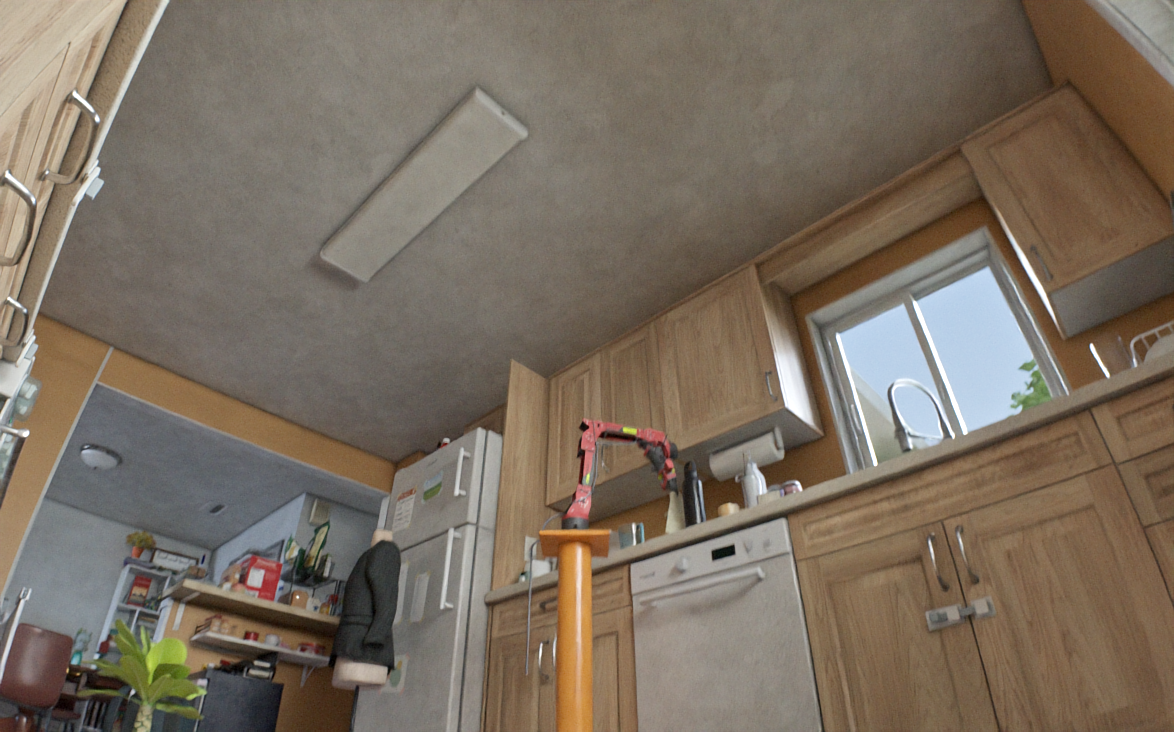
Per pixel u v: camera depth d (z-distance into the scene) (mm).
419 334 3631
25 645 3572
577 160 2681
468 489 2858
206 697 2893
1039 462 1445
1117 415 1357
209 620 3293
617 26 2214
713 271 3232
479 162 2606
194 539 6394
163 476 5166
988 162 2189
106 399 4181
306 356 3793
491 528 2834
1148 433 1294
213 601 3407
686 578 2001
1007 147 2157
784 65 2332
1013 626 1338
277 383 4026
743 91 2423
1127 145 1805
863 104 2459
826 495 1774
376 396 4157
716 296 2898
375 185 2773
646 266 3198
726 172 2735
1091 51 1654
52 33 476
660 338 3044
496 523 2852
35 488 3070
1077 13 1581
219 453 4811
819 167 2712
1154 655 1110
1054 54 2066
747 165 2706
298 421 4413
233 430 4076
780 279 2908
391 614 2458
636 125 2546
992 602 1383
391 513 3272
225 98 2395
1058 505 1372
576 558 2016
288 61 2285
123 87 755
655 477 2858
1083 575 1275
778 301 2855
